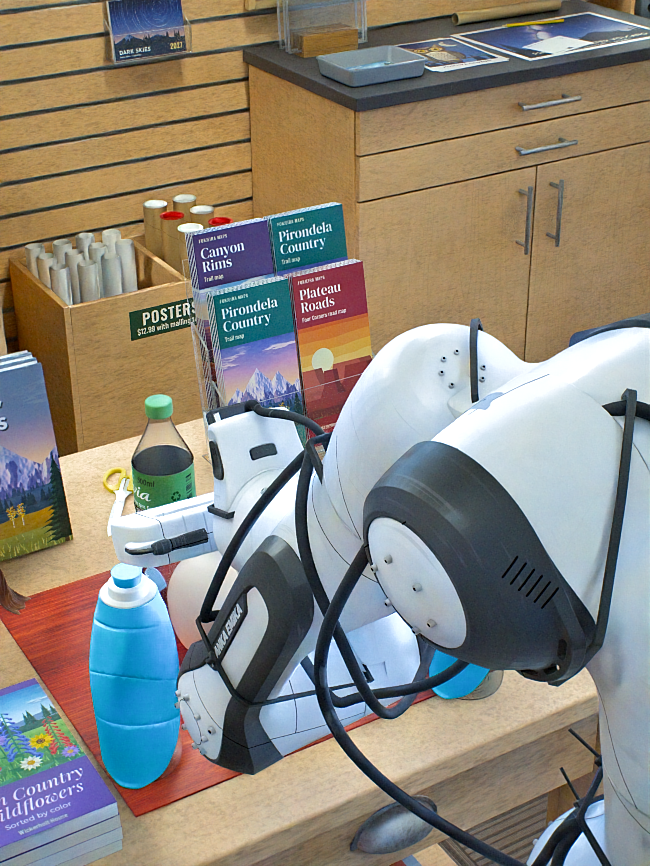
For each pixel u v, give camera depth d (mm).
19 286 3318
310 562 813
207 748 983
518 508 608
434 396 715
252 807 1319
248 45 3459
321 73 3210
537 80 3295
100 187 3396
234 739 958
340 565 815
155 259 3351
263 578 848
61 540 1703
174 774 1355
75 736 1408
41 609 1591
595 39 3486
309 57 3357
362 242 3226
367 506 650
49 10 3157
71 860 1247
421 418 714
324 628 710
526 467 619
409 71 3172
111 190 3414
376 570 648
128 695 1273
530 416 635
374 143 3132
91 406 3220
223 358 1781
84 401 3205
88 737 1402
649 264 3739
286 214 1826
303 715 976
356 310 1861
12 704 1359
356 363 1881
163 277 3328
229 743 962
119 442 1933
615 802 694
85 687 1470
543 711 1435
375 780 771
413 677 1013
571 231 3546
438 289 3400
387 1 3595
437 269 3373
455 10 3712
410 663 1006
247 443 1077
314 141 3276
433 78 3182
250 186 3610
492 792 1505
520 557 605
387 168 3178
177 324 3248
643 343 672
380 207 3212
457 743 1394
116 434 3286
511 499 608
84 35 3236
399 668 1002
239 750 964
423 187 3252
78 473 1861
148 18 3256
